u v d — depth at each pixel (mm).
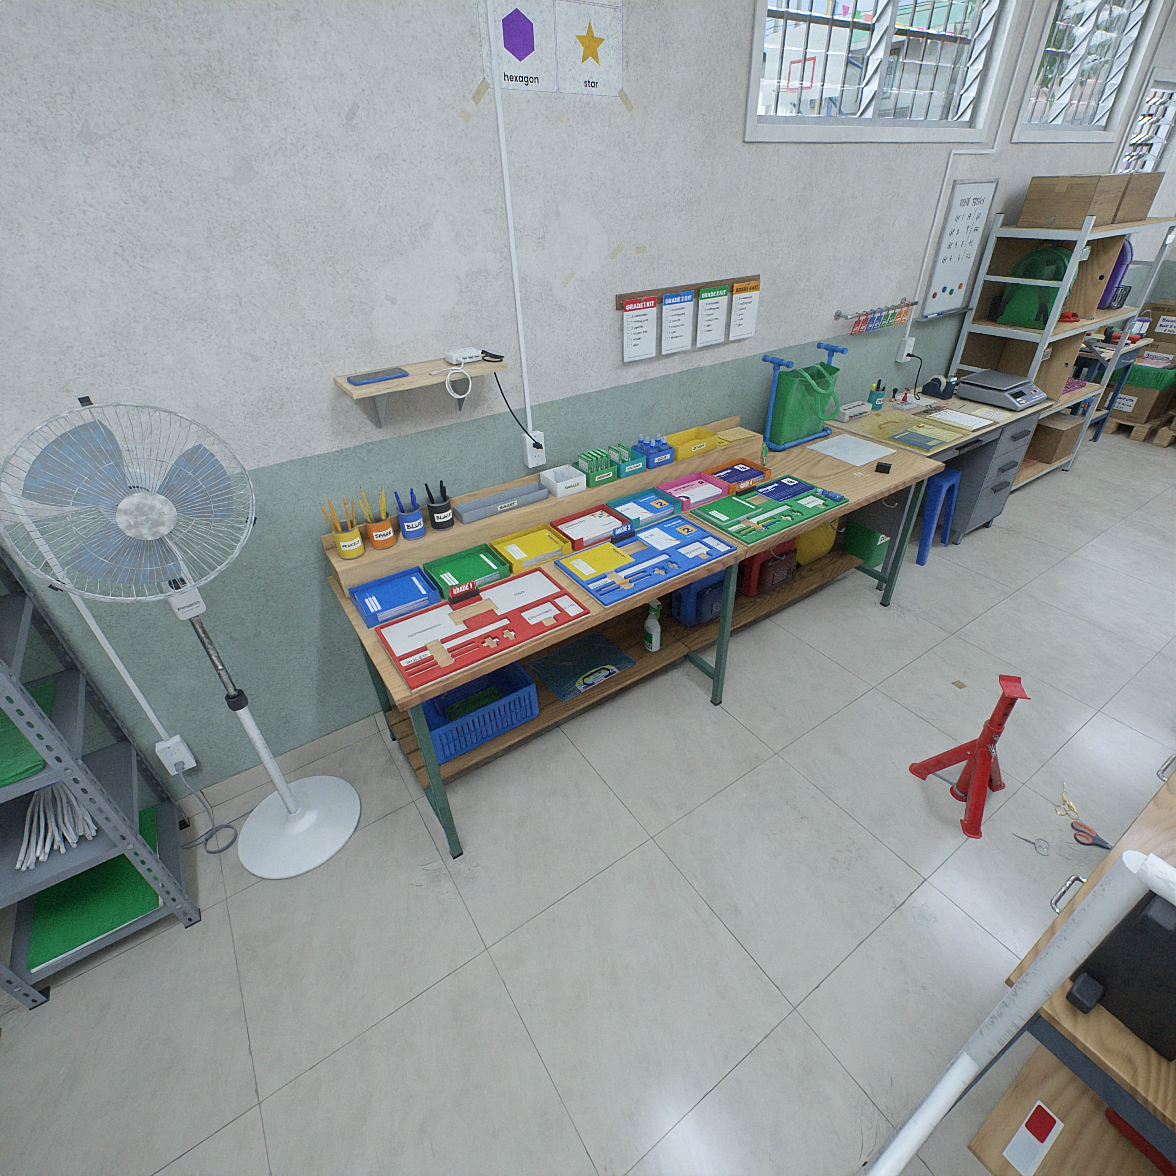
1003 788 2085
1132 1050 867
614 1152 1337
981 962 1637
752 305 2446
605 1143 1350
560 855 1928
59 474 1162
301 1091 1443
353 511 1790
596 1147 1345
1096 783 2098
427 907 1801
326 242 1554
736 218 2243
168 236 1378
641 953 1679
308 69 1384
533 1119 1388
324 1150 1353
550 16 1607
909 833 1960
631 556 1956
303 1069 1478
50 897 1717
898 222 2760
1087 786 2089
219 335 1516
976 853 1897
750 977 1621
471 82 1575
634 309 2138
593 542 2071
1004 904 1763
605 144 1845
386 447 1887
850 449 2696
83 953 1617
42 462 1138
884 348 3142
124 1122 1403
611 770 2199
